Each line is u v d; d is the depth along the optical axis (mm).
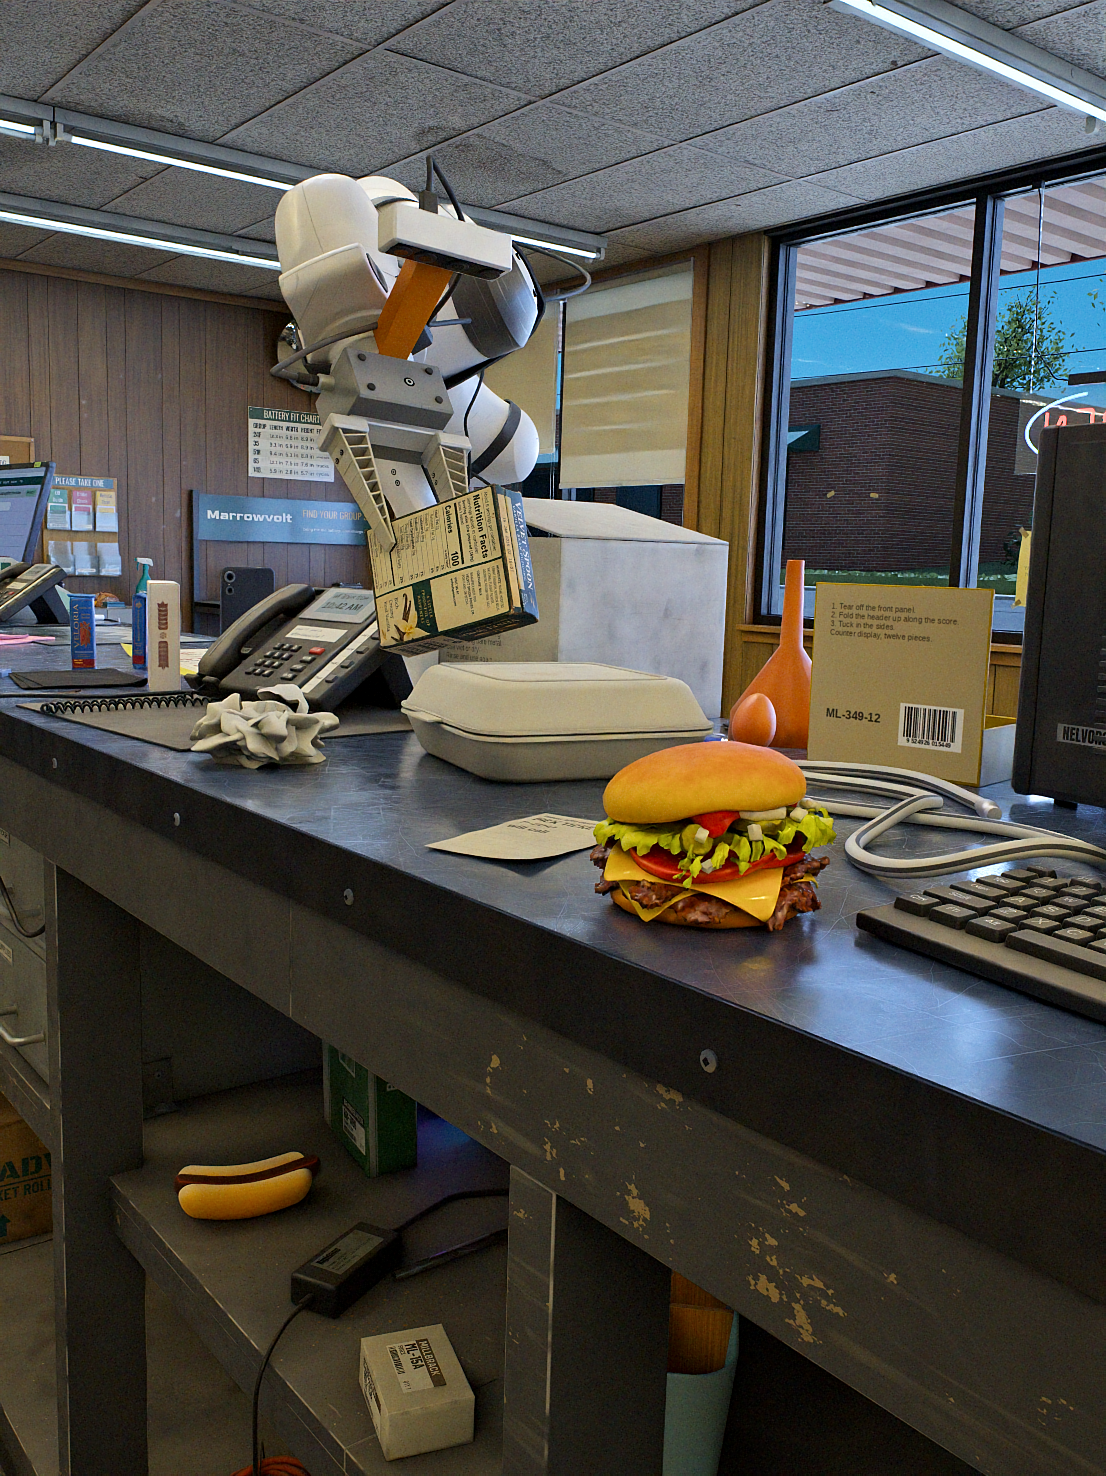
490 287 992
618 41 3577
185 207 5434
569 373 6678
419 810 920
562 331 6727
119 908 1347
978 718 1083
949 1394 466
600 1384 693
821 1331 514
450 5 3367
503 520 813
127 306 6895
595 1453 697
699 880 628
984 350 4826
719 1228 557
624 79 3858
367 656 1380
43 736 1278
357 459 855
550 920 649
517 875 740
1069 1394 428
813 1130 503
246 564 7505
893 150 4436
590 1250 675
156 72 3912
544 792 1006
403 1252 1244
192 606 7306
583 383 6592
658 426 6166
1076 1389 426
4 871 1694
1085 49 3536
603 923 647
